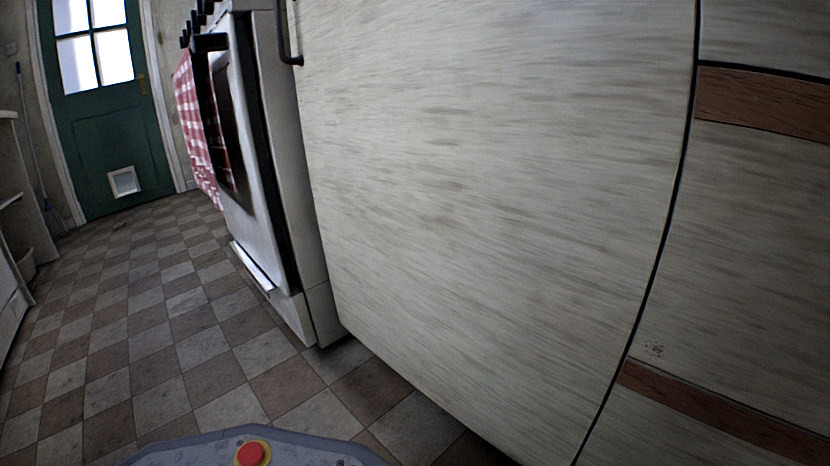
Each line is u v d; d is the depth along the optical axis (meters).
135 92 1.976
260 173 0.579
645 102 0.188
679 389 0.221
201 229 1.638
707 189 0.175
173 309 0.972
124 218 1.939
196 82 0.614
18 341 0.725
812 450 0.132
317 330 0.754
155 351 0.781
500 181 0.300
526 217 0.292
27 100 1.388
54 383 0.605
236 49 0.472
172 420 0.582
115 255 1.380
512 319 0.346
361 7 0.353
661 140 0.189
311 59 0.472
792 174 0.132
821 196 0.120
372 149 0.431
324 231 0.642
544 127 0.250
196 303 1.006
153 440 0.527
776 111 0.128
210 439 0.324
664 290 0.216
